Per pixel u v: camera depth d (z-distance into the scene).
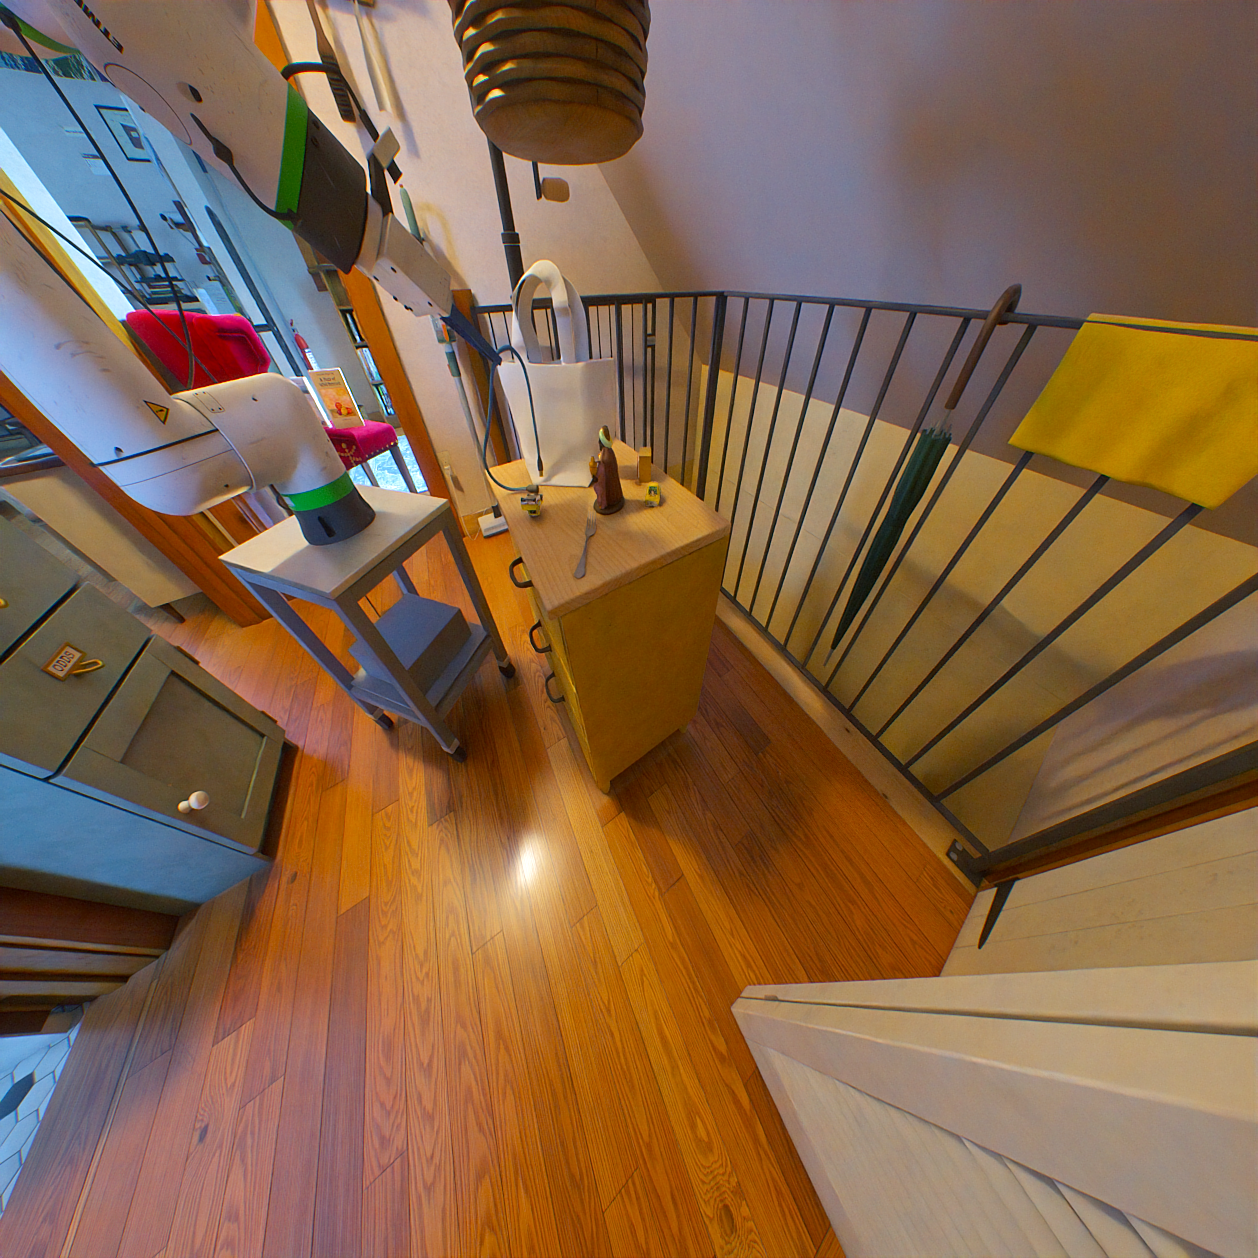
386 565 0.677
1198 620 0.429
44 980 0.586
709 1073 0.618
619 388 0.916
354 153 1.033
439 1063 0.624
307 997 0.680
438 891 0.806
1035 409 0.490
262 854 0.825
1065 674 1.125
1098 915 0.489
